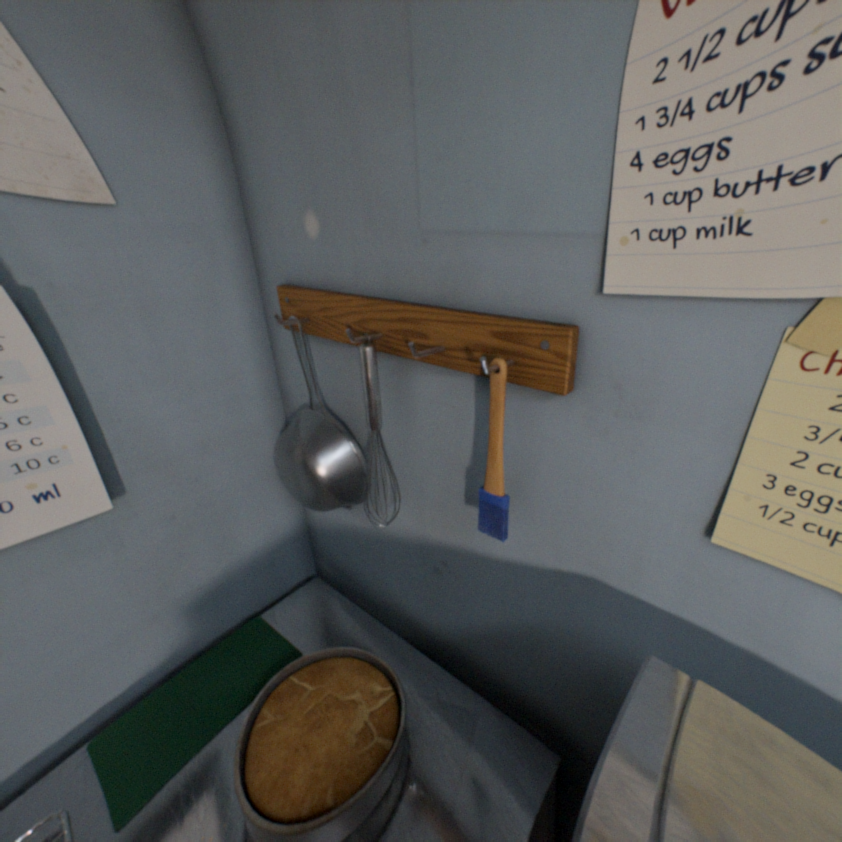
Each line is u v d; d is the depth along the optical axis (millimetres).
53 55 556
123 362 637
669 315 374
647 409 414
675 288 360
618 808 307
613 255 380
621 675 548
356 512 813
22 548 622
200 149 645
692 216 338
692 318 365
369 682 670
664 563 458
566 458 488
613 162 361
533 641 628
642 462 435
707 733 345
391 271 554
